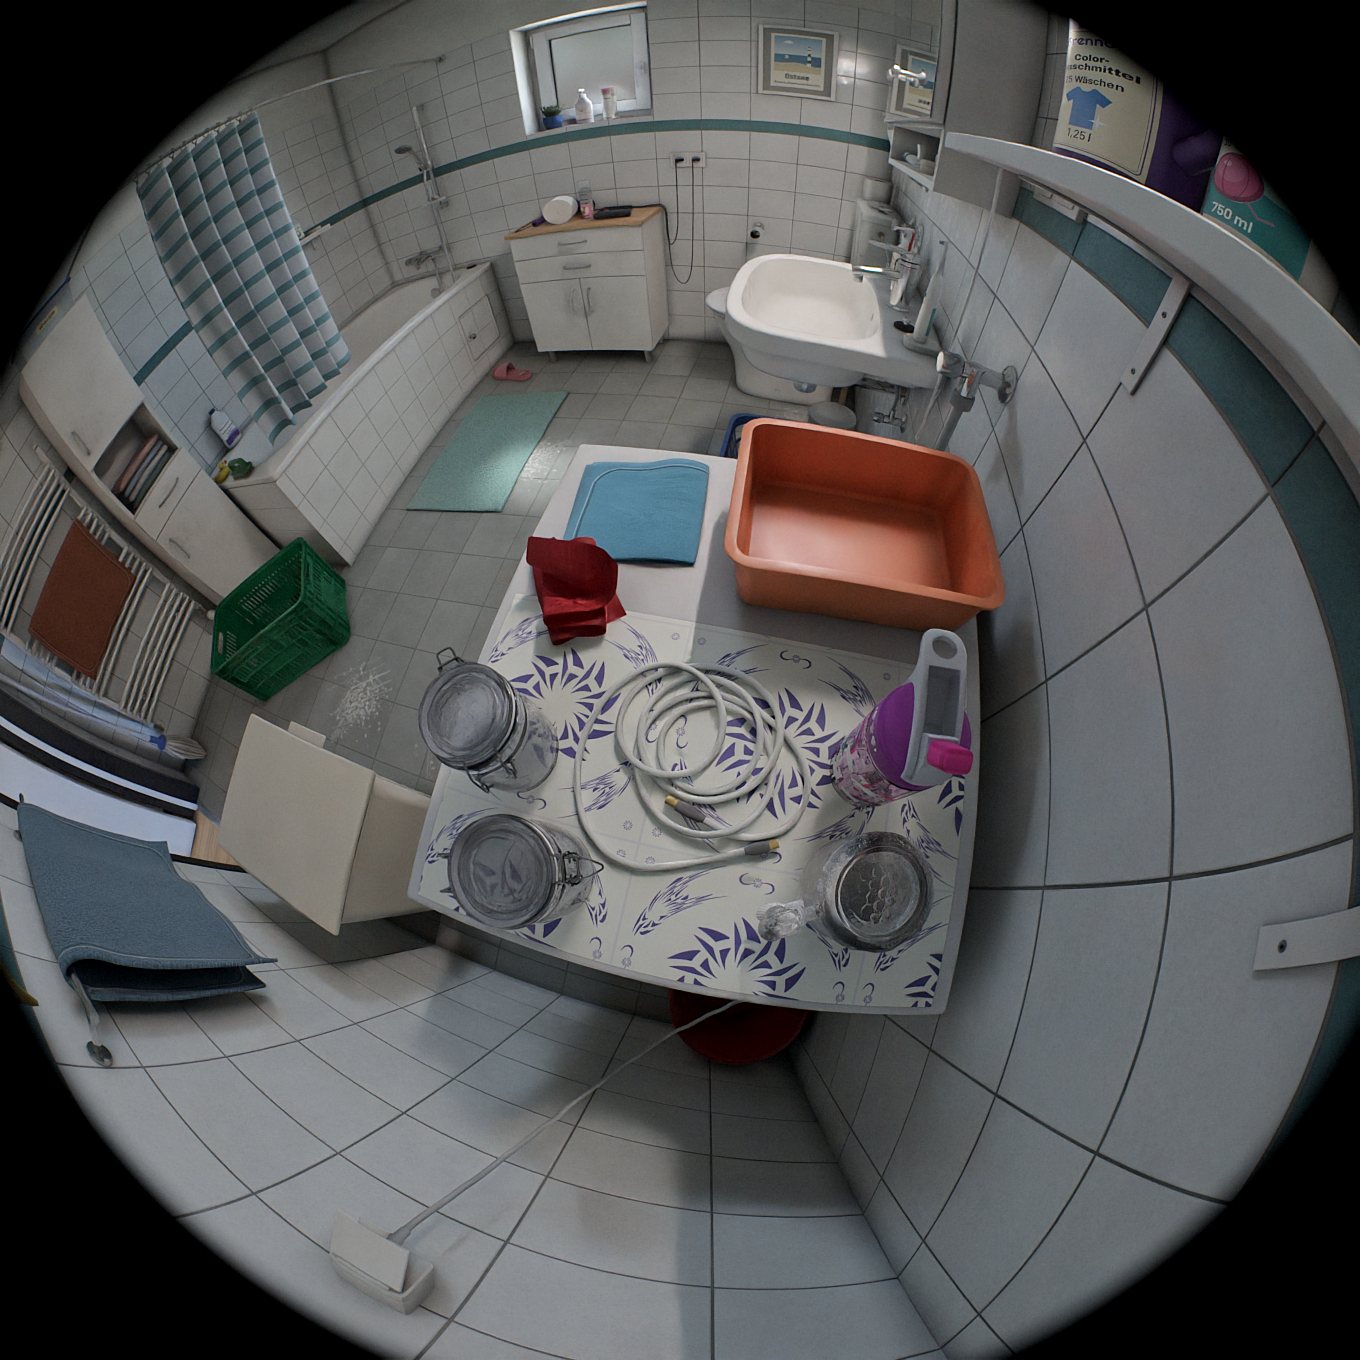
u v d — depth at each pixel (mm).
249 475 1096
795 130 939
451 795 413
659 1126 497
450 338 1709
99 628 694
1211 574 172
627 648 469
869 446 474
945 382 727
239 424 1235
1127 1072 124
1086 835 274
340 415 1283
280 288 734
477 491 1701
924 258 797
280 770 673
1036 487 421
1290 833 82
